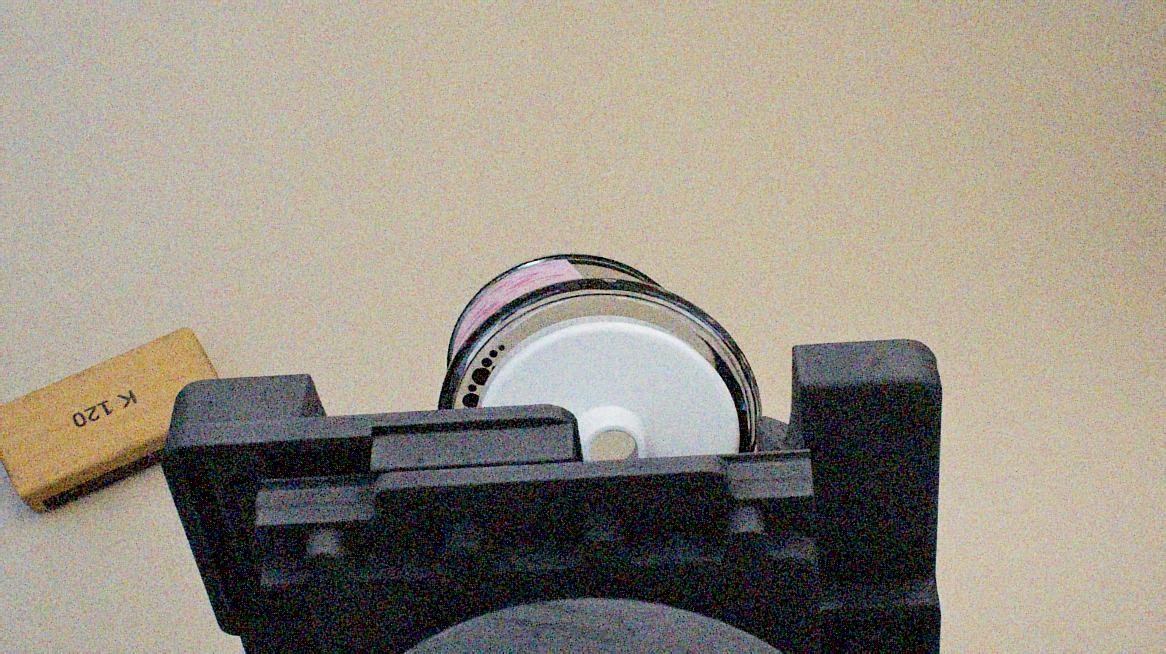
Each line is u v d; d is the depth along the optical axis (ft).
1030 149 3.047
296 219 3.083
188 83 3.200
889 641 1.197
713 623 0.800
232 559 1.153
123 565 2.868
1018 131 3.061
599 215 3.050
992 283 2.959
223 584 1.159
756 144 3.083
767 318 2.960
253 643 1.231
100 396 2.893
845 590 1.185
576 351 1.393
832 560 1.178
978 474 2.837
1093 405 2.868
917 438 1.106
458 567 1.061
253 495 1.105
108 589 2.854
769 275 2.989
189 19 3.251
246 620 1.183
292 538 1.072
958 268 2.972
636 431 1.341
